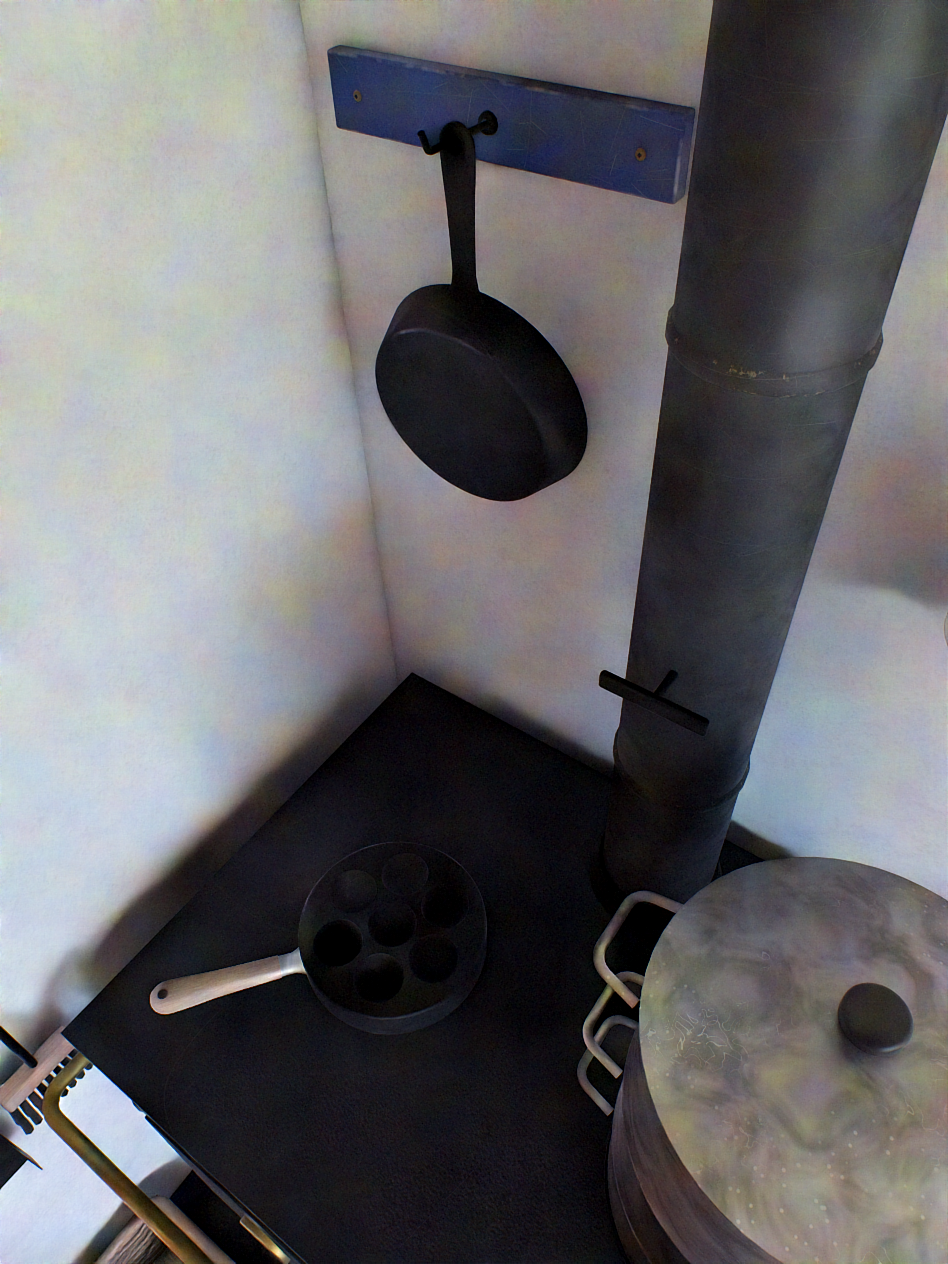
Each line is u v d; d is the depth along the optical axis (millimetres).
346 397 1020
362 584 1200
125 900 1059
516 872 1047
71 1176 1201
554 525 970
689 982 600
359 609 1218
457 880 999
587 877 1039
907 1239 499
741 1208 517
